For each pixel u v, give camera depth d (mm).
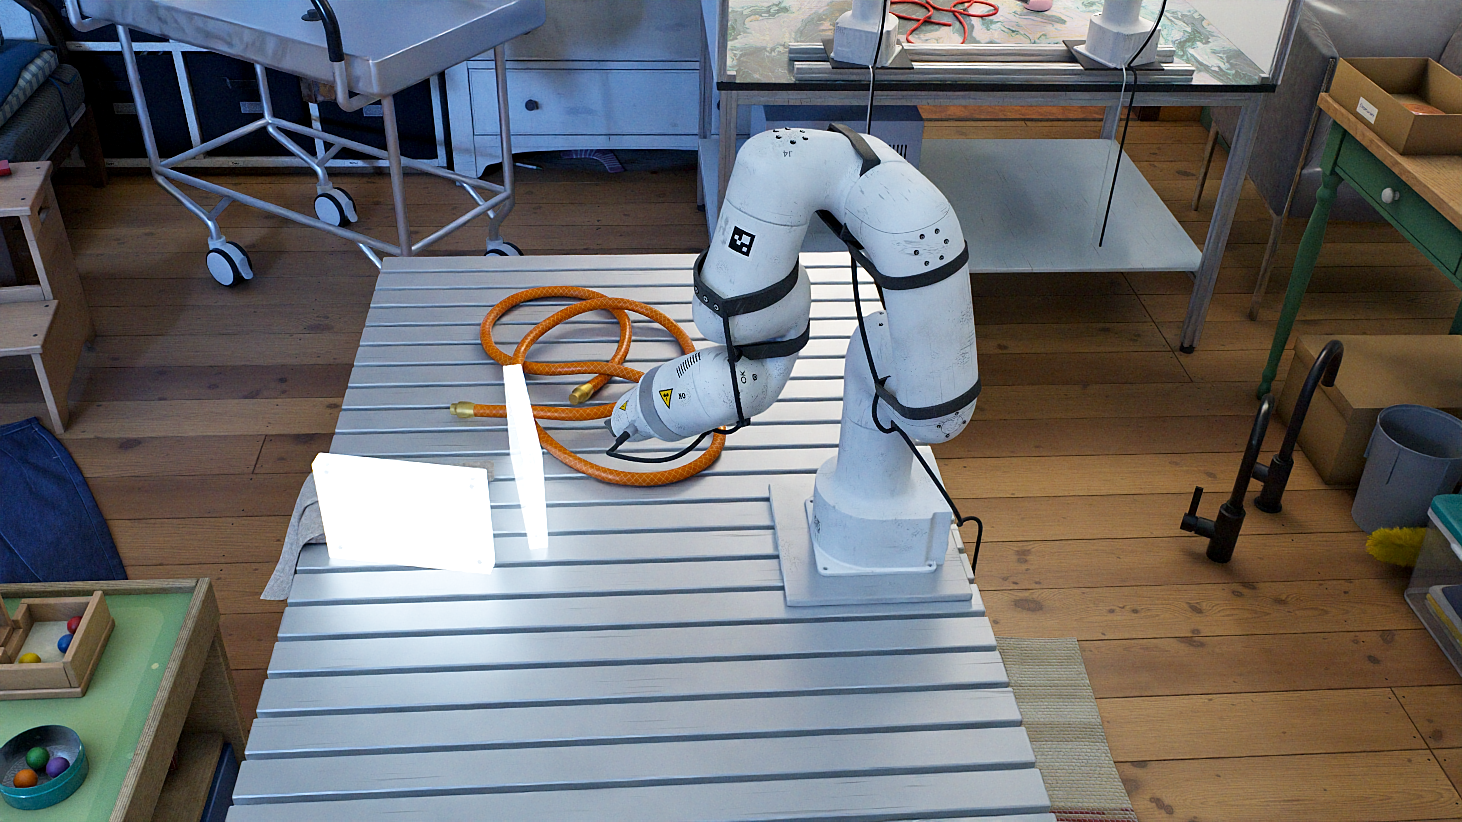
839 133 1172
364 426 1619
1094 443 2989
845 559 1413
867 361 1285
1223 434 3035
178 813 1783
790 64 2900
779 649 1333
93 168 3830
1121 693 2366
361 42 2972
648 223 3801
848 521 1383
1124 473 2901
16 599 1735
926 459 1460
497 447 1593
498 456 1579
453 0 3222
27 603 1658
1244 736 2292
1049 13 3247
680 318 1854
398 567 1418
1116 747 2262
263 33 2781
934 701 1282
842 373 1752
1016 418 3059
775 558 1456
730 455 1596
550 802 1169
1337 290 3613
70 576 2503
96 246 3580
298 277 3480
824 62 2832
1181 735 2289
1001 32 3120
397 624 1343
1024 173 3623
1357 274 3693
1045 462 2924
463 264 1959
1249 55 3029
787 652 1331
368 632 1334
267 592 1523
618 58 3773
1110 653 2447
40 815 1460
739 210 1147
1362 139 2612
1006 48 2944
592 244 3685
